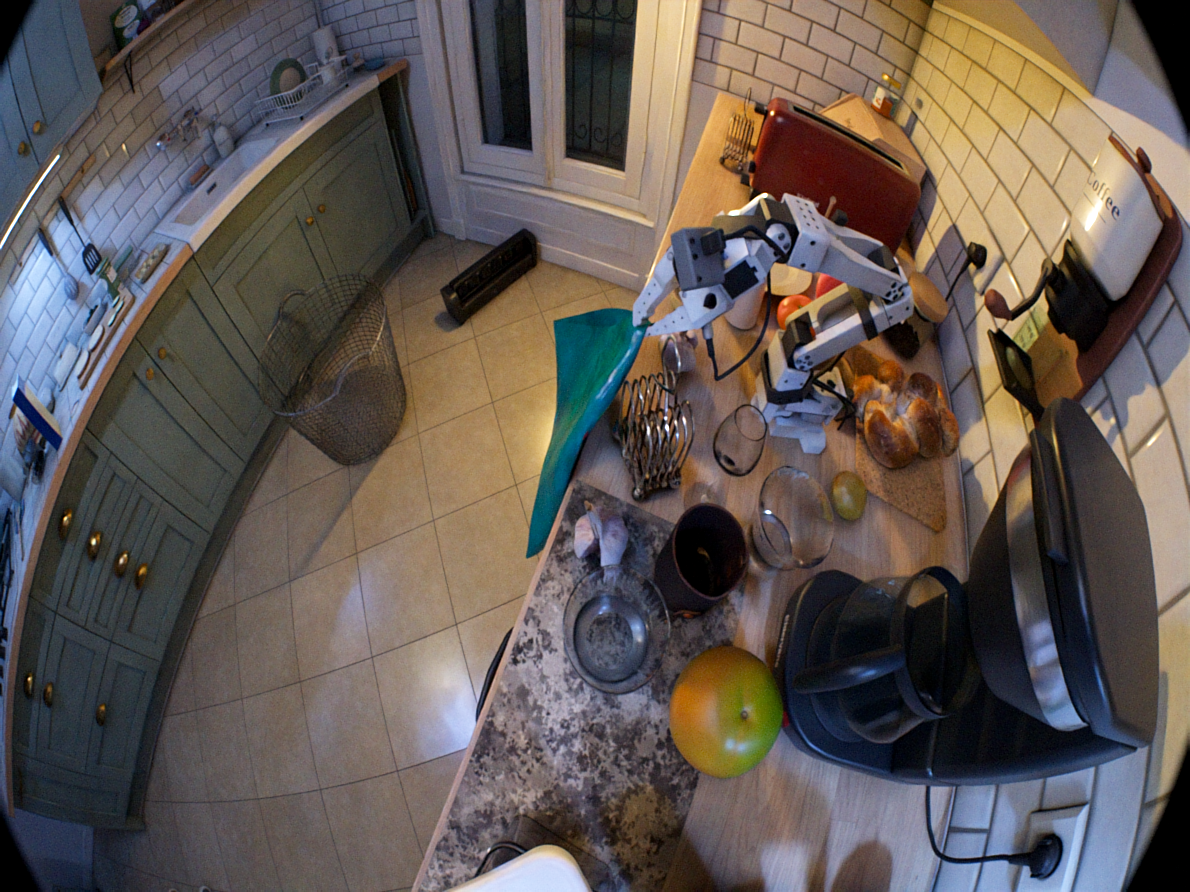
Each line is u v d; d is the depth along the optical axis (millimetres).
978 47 352
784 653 332
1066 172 193
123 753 573
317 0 1132
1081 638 58
